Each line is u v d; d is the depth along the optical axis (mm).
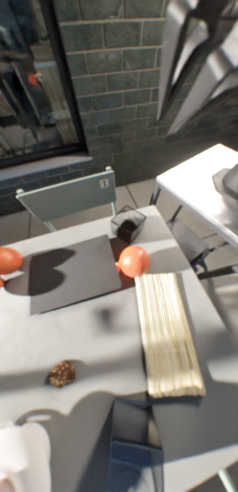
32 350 263
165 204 1414
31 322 289
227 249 1128
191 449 192
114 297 312
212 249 949
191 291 312
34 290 315
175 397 223
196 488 538
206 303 298
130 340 268
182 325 270
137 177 1539
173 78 119
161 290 309
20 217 1387
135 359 252
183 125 143
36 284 322
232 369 238
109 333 275
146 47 687
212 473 180
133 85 810
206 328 273
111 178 463
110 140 1072
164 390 220
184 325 271
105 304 304
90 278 316
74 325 284
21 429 176
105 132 1007
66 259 348
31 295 310
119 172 1393
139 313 293
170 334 265
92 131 973
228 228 355
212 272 503
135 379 237
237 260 1074
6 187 1139
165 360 242
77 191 458
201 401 219
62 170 1172
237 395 220
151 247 375
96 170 1285
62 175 1215
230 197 406
